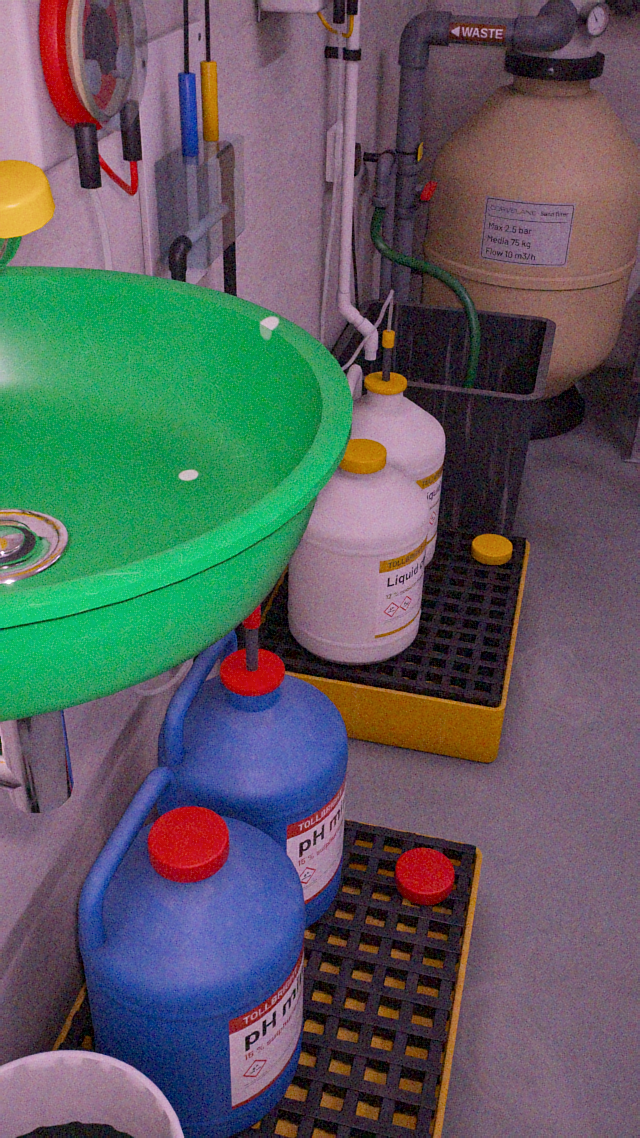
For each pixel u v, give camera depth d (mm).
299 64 1671
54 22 723
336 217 2085
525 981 1461
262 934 1033
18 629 332
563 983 1460
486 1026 1405
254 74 1463
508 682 1784
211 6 1271
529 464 2640
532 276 2456
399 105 2253
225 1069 1069
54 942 1236
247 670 1227
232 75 1377
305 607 1759
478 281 2503
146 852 1066
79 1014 1261
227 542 350
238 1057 1067
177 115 1196
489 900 1568
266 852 1104
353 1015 1268
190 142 1161
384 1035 1265
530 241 2413
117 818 1379
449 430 2101
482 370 2430
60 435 551
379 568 1676
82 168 780
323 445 403
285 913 1060
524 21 2113
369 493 1662
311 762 1226
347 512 1653
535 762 1800
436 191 2534
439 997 1293
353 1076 1210
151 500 505
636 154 2468
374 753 1807
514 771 1782
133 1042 1052
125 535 481
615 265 2506
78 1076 987
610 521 2433
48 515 491
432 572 2019
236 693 1210
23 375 564
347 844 1477
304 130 1758
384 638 1762
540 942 1512
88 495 509
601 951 1503
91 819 1289
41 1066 974
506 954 1494
